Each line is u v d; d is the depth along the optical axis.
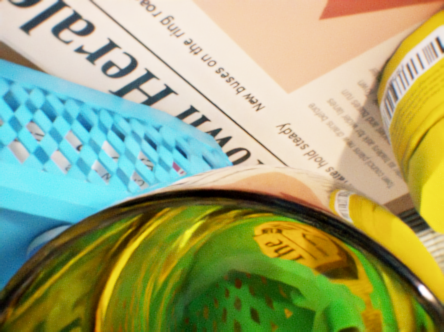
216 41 0.279
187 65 0.286
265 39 0.282
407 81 0.285
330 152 0.343
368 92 0.315
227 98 0.304
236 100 0.306
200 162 0.289
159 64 0.284
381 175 0.364
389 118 0.299
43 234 0.347
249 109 0.311
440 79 0.271
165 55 0.280
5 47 0.268
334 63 0.298
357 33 0.287
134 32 0.269
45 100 0.265
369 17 0.281
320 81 0.305
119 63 0.280
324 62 0.297
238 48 0.283
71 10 0.257
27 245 0.357
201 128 0.316
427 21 0.284
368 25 0.285
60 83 0.275
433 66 0.275
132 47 0.275
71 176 0.239
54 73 0.279
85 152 0.252
